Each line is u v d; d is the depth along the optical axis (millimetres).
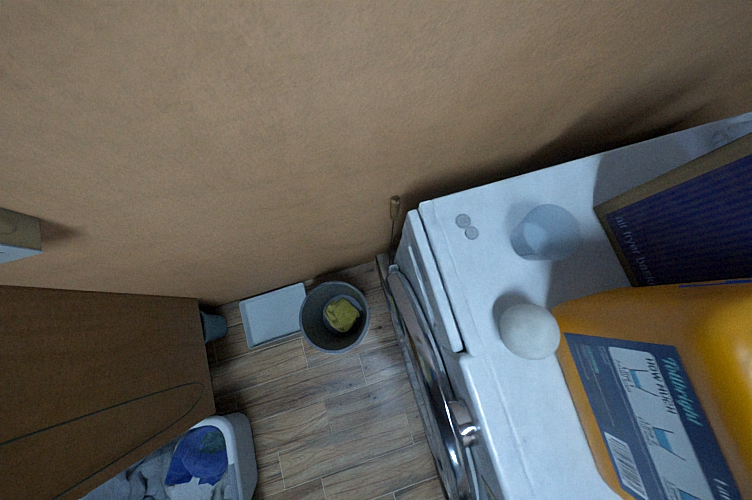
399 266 832
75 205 378
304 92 310
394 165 534
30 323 558
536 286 422
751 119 493
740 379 193
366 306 1156
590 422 357
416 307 611
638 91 537
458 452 507
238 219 560
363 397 1350
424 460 1303
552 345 341
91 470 589
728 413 203
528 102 461
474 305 413
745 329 195
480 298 416
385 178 577
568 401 390
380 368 1379
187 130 313
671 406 245
